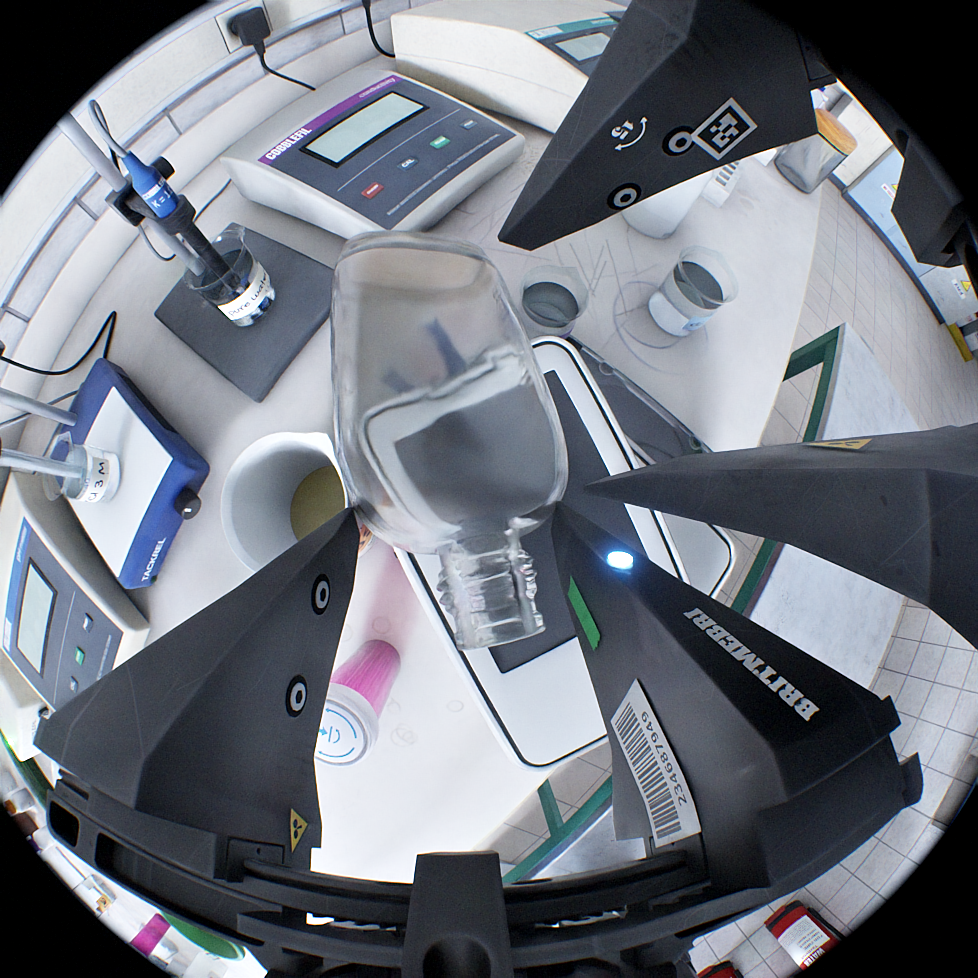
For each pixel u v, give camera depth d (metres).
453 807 0.259
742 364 0.300
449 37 0.210
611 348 0.294
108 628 0.215
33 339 0.219
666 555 0.167
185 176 0.283
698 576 0.193
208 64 0.153
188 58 0.126
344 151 0.236
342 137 0.233
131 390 0.235
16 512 0.181
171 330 0.265
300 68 0.265
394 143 0.247
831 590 0.309
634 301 0.299
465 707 0.267
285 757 0.054
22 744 0.162
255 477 0.204
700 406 0.294
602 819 0.281
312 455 0.230
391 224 0.255
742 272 0.311
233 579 0.266
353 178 0.243
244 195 0.278
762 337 0.304
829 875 0.499
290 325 0.268
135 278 0.283
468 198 0.302
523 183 0.306
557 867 0.274
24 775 0.167
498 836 1.088
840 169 1.318
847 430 0.326
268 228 0.292
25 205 0.098
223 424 0.276
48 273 0.197
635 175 0.054
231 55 0.163
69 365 0.271
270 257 0.273
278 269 0.272
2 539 0.177
